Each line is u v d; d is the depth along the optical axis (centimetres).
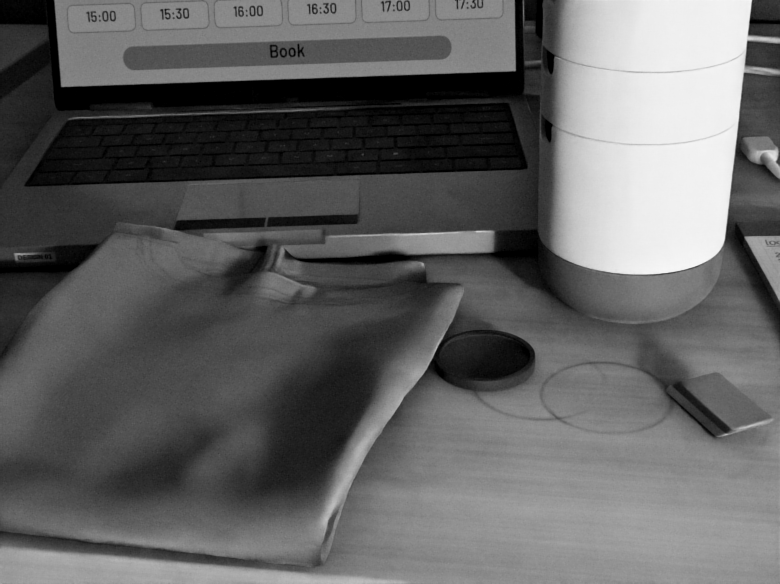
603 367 59.2
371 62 90.4
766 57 102.6
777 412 55.3
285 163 80.2
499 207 72.5
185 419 54.9
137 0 89.6
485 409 56.3
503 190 74.8
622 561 46.6
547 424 55.0
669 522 48.6
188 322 62.6
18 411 55.3
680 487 50.6
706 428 54.3
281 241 70.3
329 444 50.7
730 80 57.0
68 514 48.1
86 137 85.8
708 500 49.7
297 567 46.9
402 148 81.8
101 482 50.0
